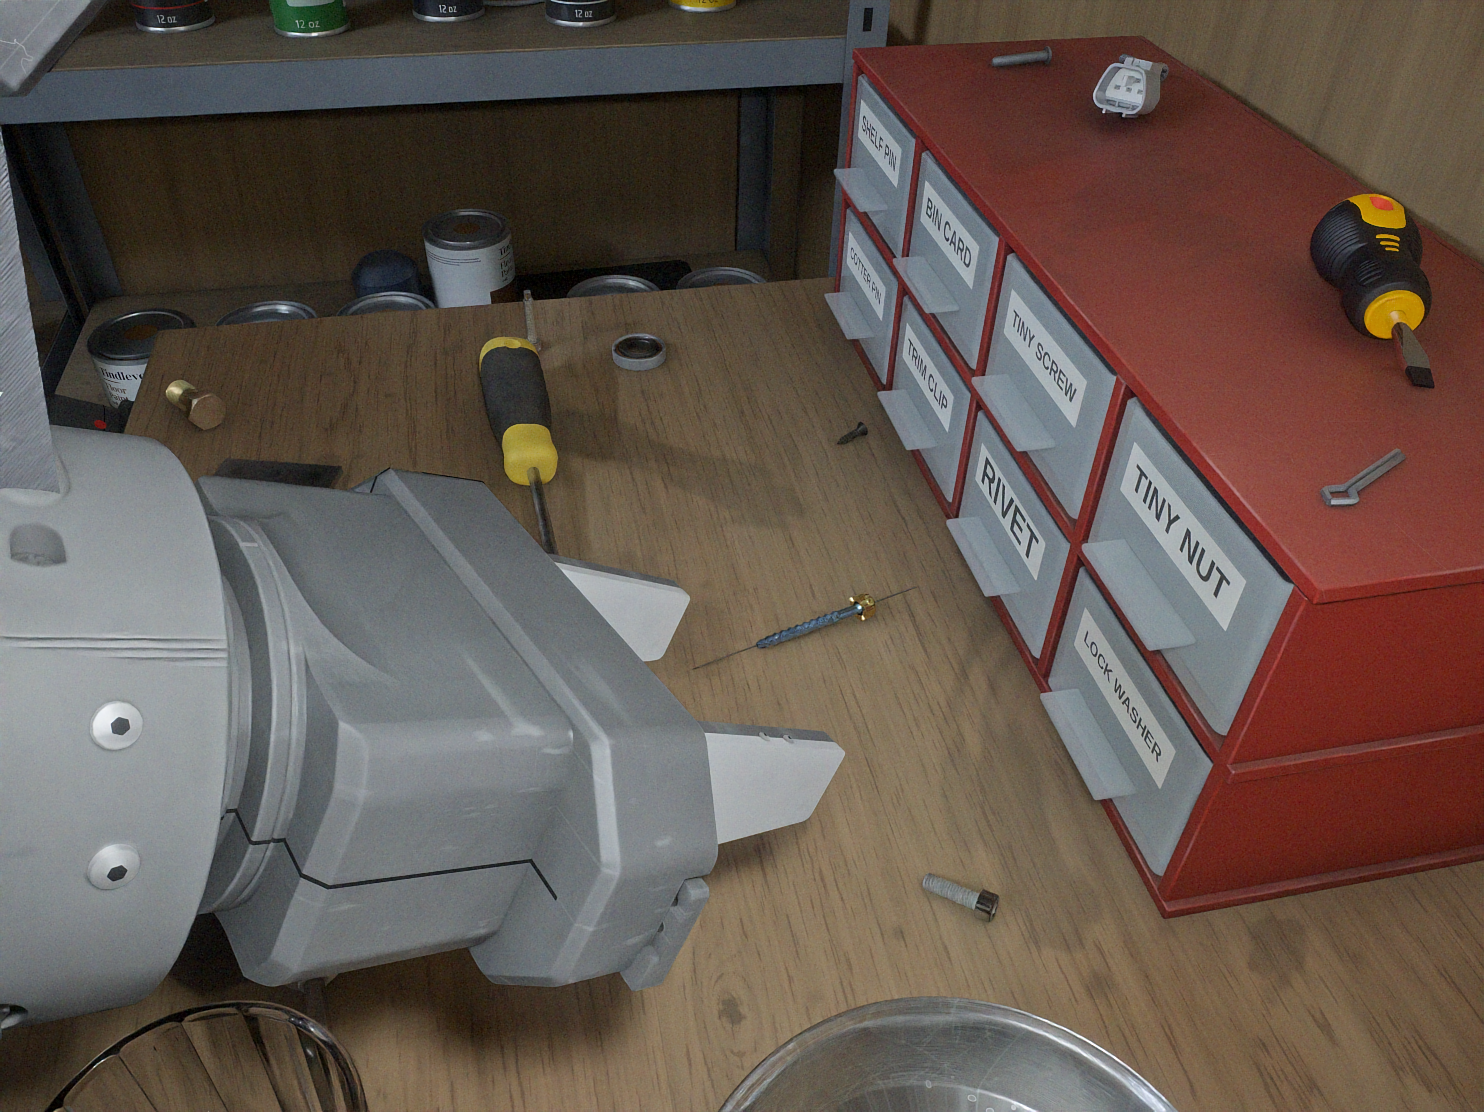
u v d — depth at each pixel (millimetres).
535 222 1576
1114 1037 369
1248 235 458
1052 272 431
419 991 376
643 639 294
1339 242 406
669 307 721
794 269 1755
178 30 1015
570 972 189
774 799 250
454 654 193
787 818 258
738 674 485
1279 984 384
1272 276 432
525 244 1593
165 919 153
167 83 963
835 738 460
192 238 1496
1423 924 402
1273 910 405
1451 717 359
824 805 435
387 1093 351
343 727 164
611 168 1549
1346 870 411
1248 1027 372
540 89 1027
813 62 1061
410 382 650
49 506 148
